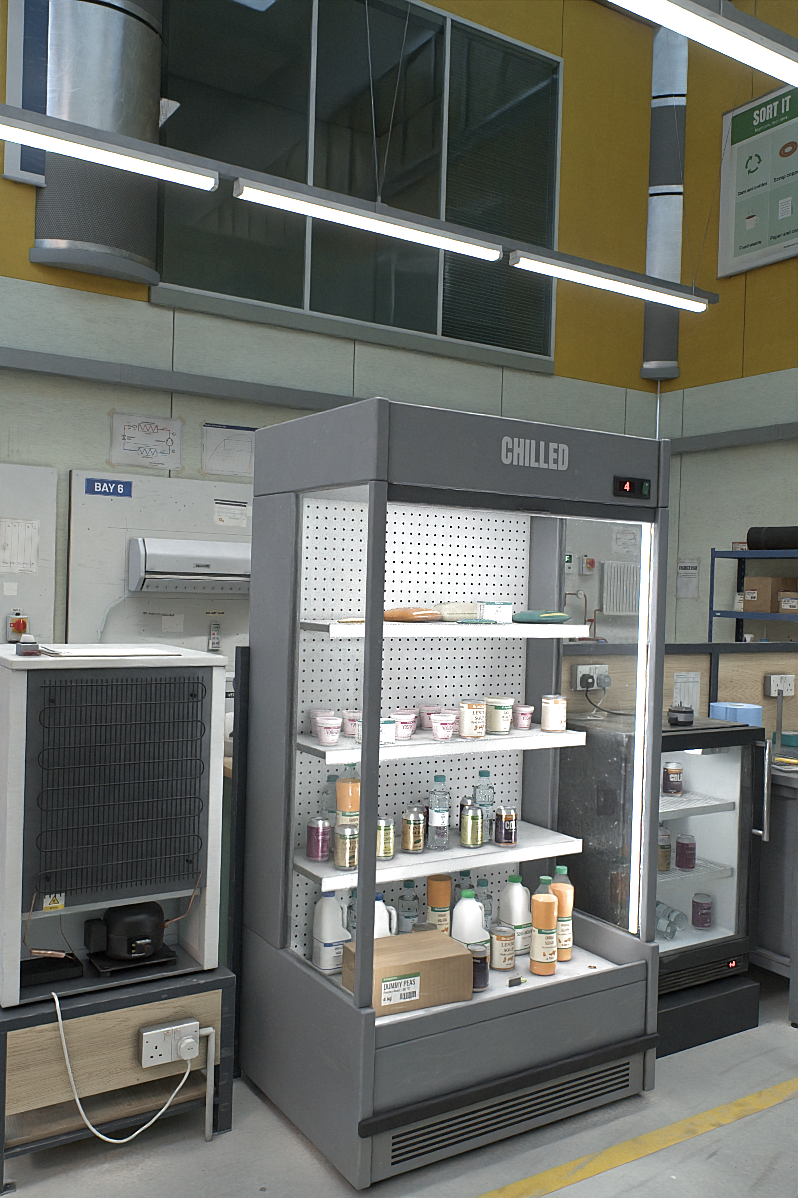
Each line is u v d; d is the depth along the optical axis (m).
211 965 2.706
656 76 7.808
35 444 5.441
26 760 2.436
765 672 4.256
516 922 3.060
